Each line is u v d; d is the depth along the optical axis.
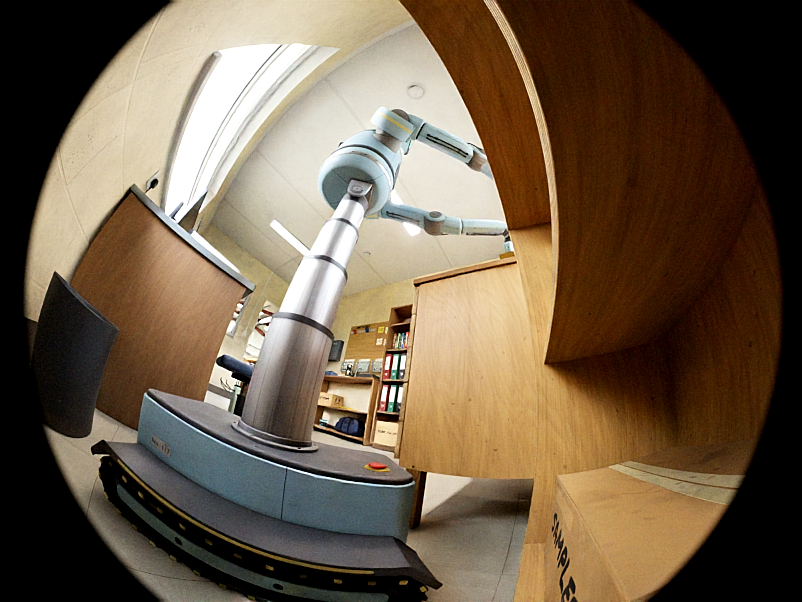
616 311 0.198
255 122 1.143
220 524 0.105
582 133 0.068
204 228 2.569
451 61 0.244
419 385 0.652
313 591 0.090
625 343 0.272
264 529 0.143
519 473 0.380
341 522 0.213
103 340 0.141
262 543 0.112
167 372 0.421
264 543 0.114
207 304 0.610
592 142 0.070
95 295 0.181
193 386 0.501
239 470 0.203
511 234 0.598
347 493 0.241
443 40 0.203
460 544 0.317
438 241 2.886
